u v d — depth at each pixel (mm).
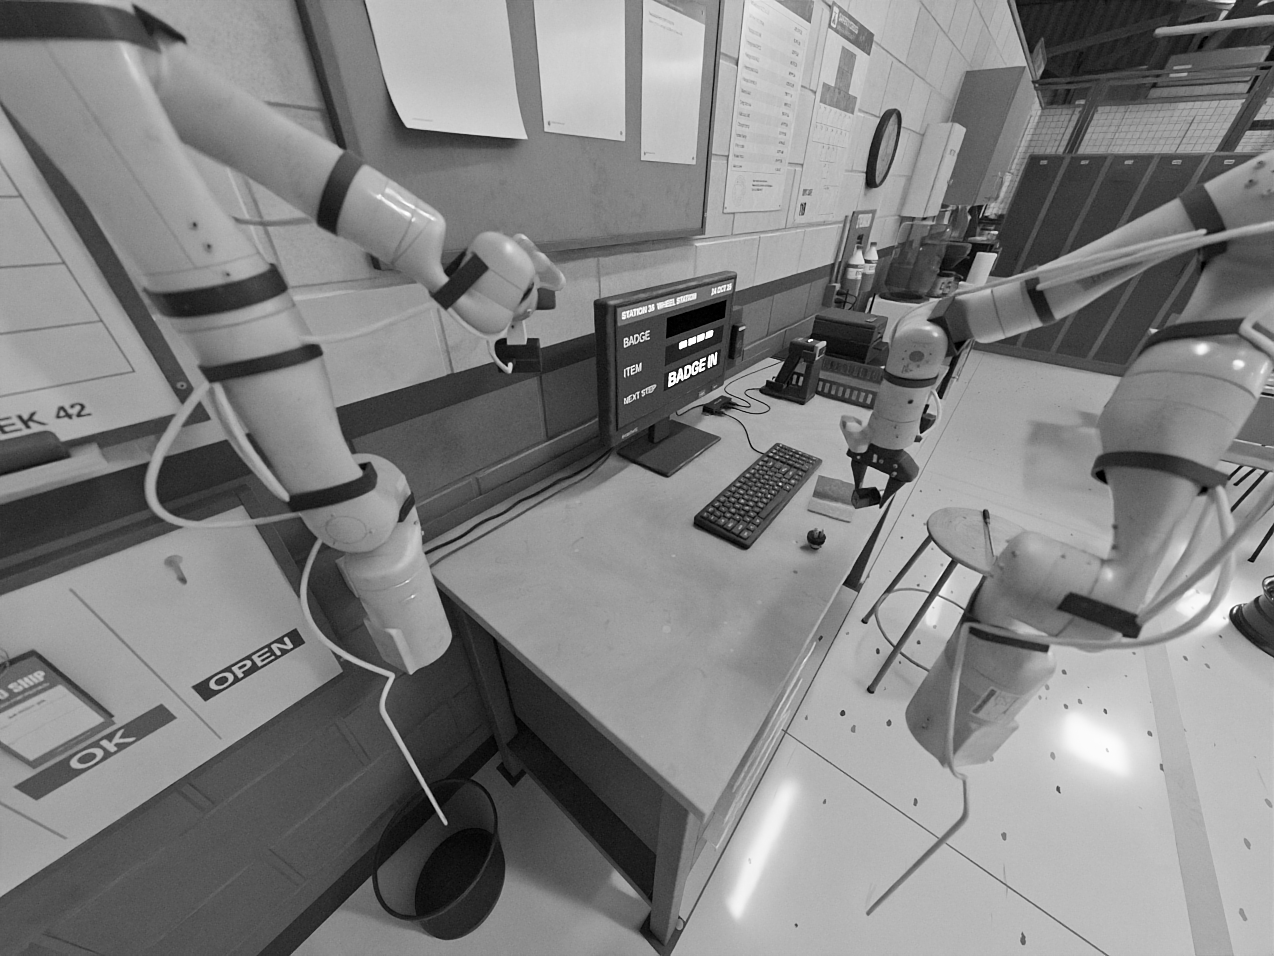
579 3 754
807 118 1518
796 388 1591
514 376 955
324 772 942
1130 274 477
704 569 861
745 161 1324
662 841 767
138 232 333
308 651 793
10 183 411
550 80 762
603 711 626
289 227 588
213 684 693
